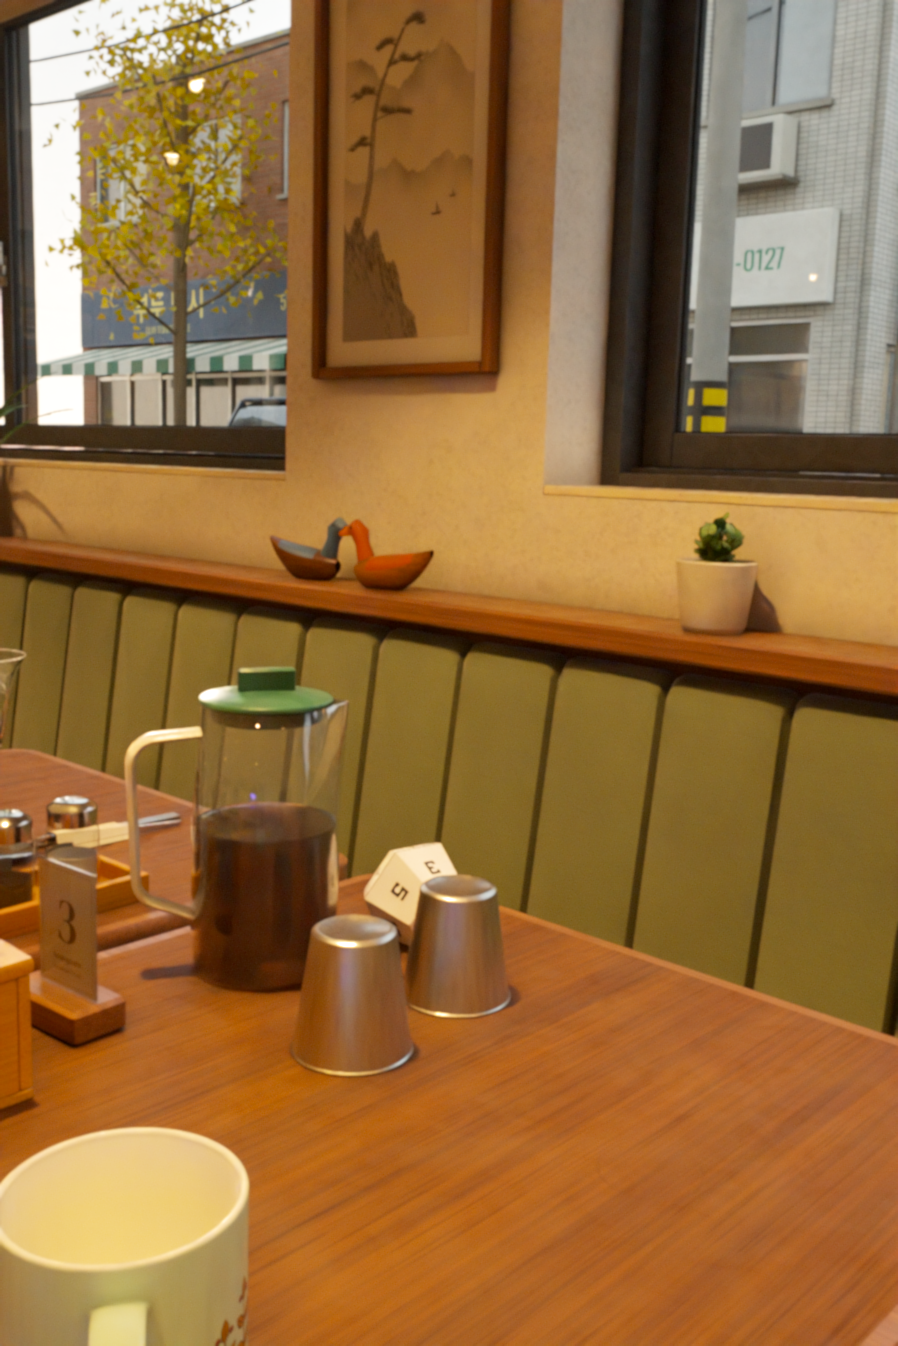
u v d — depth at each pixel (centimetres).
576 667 147.5
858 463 151.1
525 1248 59.7
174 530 215.4
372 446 181.6
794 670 126.7
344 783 171.5
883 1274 58.6
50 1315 43.0
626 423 167.9
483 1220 61.8
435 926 84.3
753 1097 74.7
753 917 131.5
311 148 183.9
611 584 156.1
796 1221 62.6
